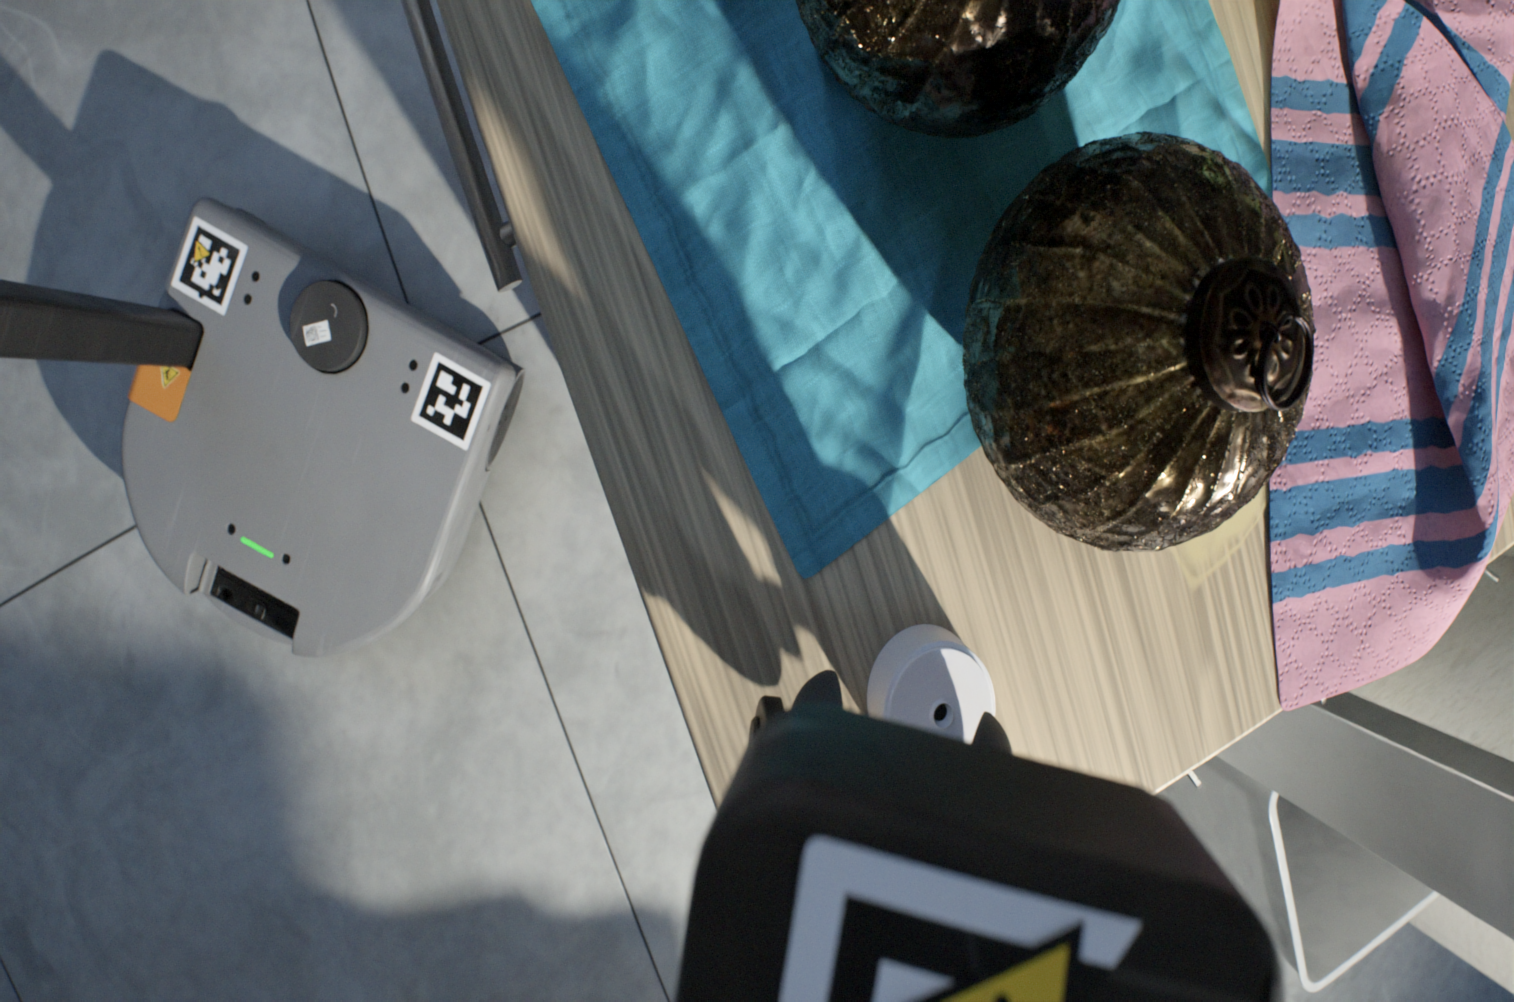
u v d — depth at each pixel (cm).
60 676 93.4
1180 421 20.6
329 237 94.7
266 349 80.0
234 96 91.4
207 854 98.2
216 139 91.5
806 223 28.0
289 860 99.9
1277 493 31.8
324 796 100.0
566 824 105.3
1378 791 61.8
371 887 101.9
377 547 83.5
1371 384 32.0
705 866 7.3
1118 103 29.3
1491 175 30.7
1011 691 30.8
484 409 84.1
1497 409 32.4
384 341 81.9
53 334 56.7
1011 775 8.4
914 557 29.7
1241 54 30.1
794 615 29.2
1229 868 100.7
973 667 28.4
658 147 27.0
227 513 80.7
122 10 88.2
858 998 7.2
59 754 94.1
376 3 93.2
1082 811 7.9
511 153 26.3
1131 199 20.9
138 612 94.5
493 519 100.6
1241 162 30.4
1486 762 52.5
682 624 28.6
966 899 7.0
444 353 83.0
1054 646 30.9
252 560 81.5
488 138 26.2
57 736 93.9
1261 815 89.2
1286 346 19.5
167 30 89.3
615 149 26.7
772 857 7.2
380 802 101.2
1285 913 89.8
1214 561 31.7
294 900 100.4
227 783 97.9
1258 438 21.1
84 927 96.2
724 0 26.9
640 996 108.8
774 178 27.6
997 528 30.1
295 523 81.9
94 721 94.5
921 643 28.3
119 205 90.2
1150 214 20.6
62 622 93.0
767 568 28.9
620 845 106.6
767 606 29.0
